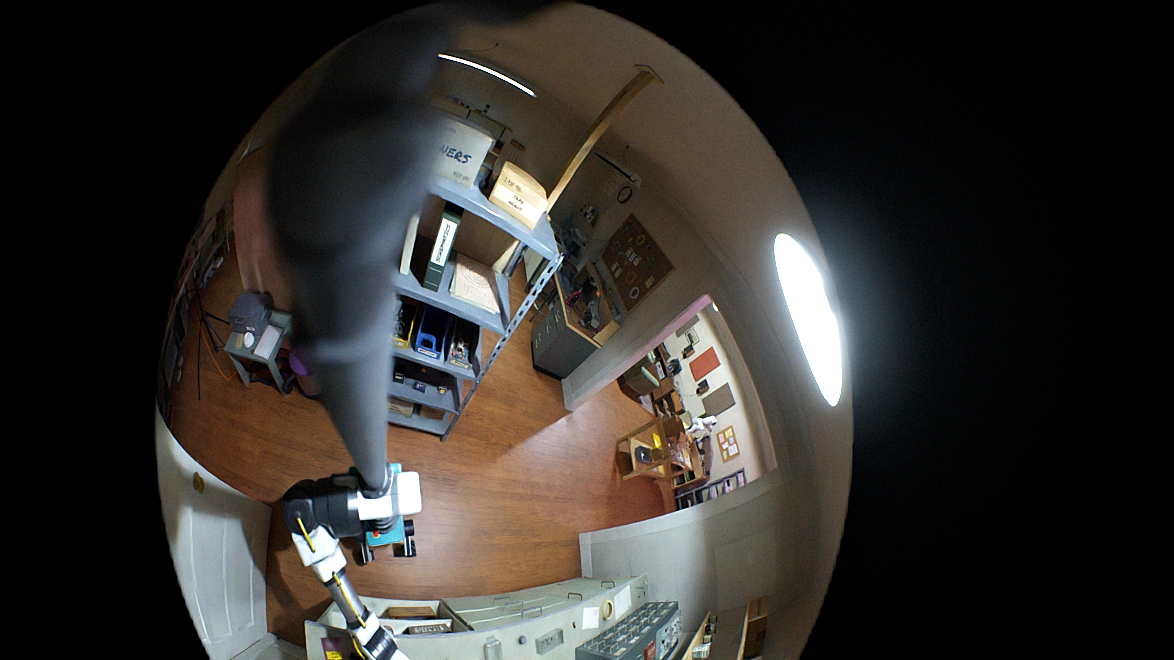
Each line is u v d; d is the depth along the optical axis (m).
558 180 0.738
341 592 0.399
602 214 2.654
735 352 2.899
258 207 0.397
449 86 1.462
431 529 1.595
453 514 1.726
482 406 2.233
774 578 0.527
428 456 1.779
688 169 0.703
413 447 1.735
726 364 3.540
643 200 1.940
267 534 0.883
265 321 0.891
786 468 0.629
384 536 1.085
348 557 1.211
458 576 1.570
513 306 3.123
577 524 2.369
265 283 0.803
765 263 0.465
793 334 0.427
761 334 0.862
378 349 0.087
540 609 1.035
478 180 0.615
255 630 0.474
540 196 0.552
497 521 1.902
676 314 1.609
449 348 1.125
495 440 2.179
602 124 0.490
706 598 1.008
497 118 1.987
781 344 0.656
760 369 0.877
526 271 3.508
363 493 0.459
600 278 2.515
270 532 0.921
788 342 0.529
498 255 1.034
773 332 0.729
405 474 0.511
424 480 1.696
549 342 2.496
